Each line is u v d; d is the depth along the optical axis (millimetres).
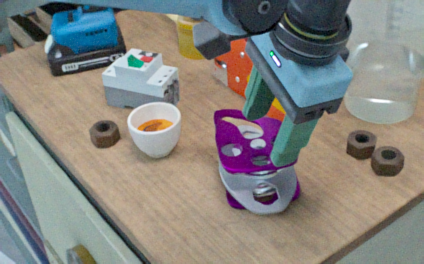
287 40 500
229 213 653
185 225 642
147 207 667
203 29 496
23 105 845
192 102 823
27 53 965
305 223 634
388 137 738
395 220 652
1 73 920
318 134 751
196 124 783
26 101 852
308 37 502
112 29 885
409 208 659
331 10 478
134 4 377
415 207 697
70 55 890
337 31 514
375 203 650
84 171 722
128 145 757
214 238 625
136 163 728
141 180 704
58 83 885
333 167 701
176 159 730
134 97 802
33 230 1621
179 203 669
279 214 647
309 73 510
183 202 670
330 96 529
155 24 1013
